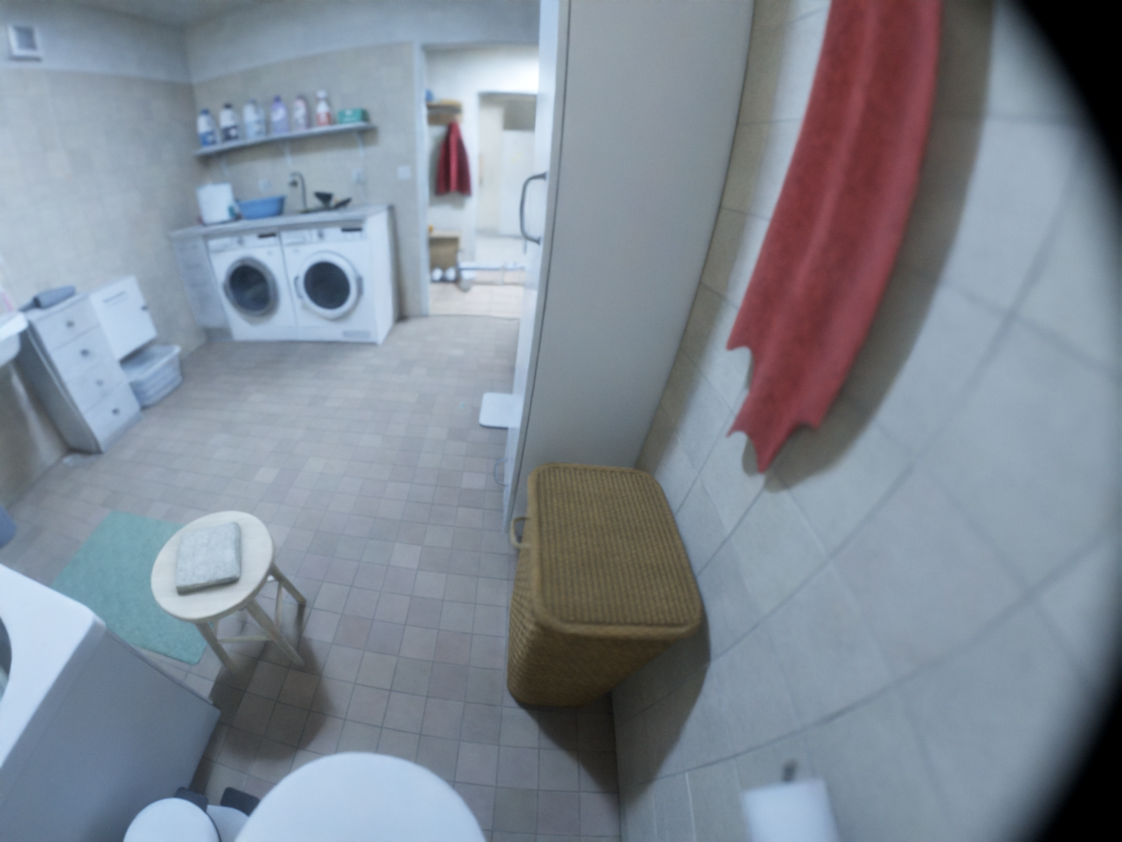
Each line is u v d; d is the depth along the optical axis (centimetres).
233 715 84.0
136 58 159.6
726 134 48.8
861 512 28.8
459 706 88.2
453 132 338.0
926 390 22.1
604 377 82.5
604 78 48.1
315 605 112.2
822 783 21.0
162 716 63.8
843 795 21.0
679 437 73.7
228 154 242.5
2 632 77.3
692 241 61.4
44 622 48.6
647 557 61.7
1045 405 11.6
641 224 61.8
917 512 22.2
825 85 24.9
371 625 107.3
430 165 372.0
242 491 152.2
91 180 161.0
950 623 17.0
